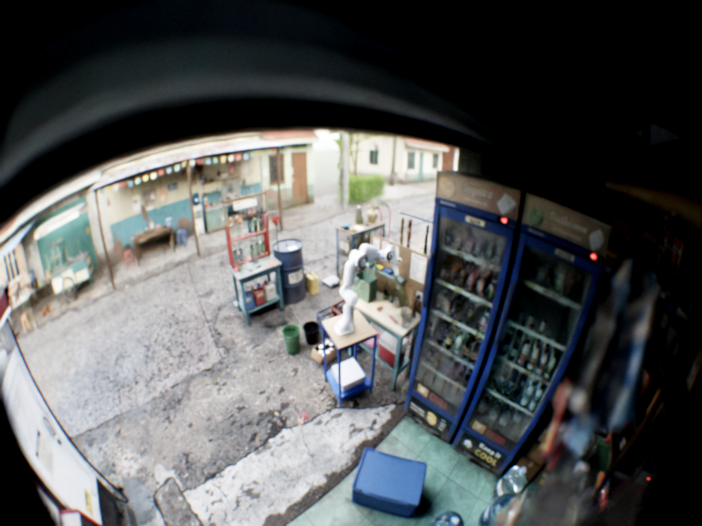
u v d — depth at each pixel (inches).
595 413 10.78
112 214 202.22
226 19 9.63
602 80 24.73
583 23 12.82
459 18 29.61
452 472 72.22
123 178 155.37
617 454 14.96
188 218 292.80
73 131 6.32
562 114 48.20
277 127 22.92
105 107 7.60
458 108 32.81
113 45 5.15
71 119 5.46
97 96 6.24
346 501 66.21
